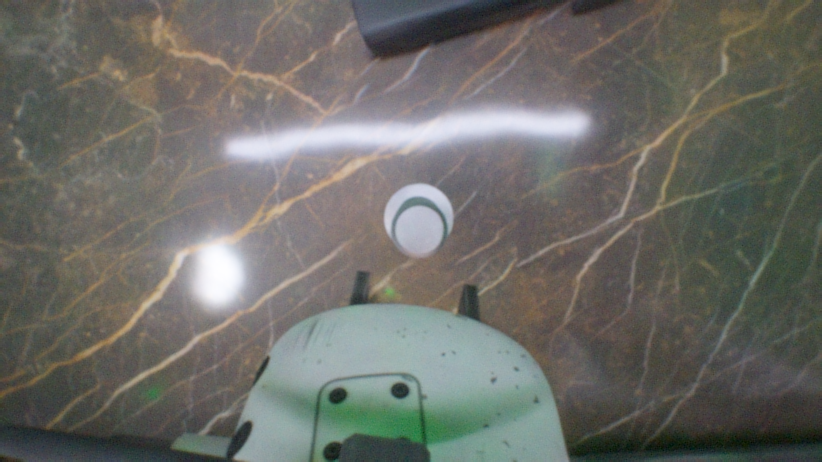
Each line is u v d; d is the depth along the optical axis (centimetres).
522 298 22.5
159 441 9.8
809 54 20.8
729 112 21.2
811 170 21.4
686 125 21.3
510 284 22.4
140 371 23.4
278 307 22.8
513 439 8.6
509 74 21.2
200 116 21.7
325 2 21.0
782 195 21.6
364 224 22.2
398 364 9.3
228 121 21.7
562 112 21.3
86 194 22.3
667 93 21.1
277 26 21.1
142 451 5.7
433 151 21.7
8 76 21.7
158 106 21.7
